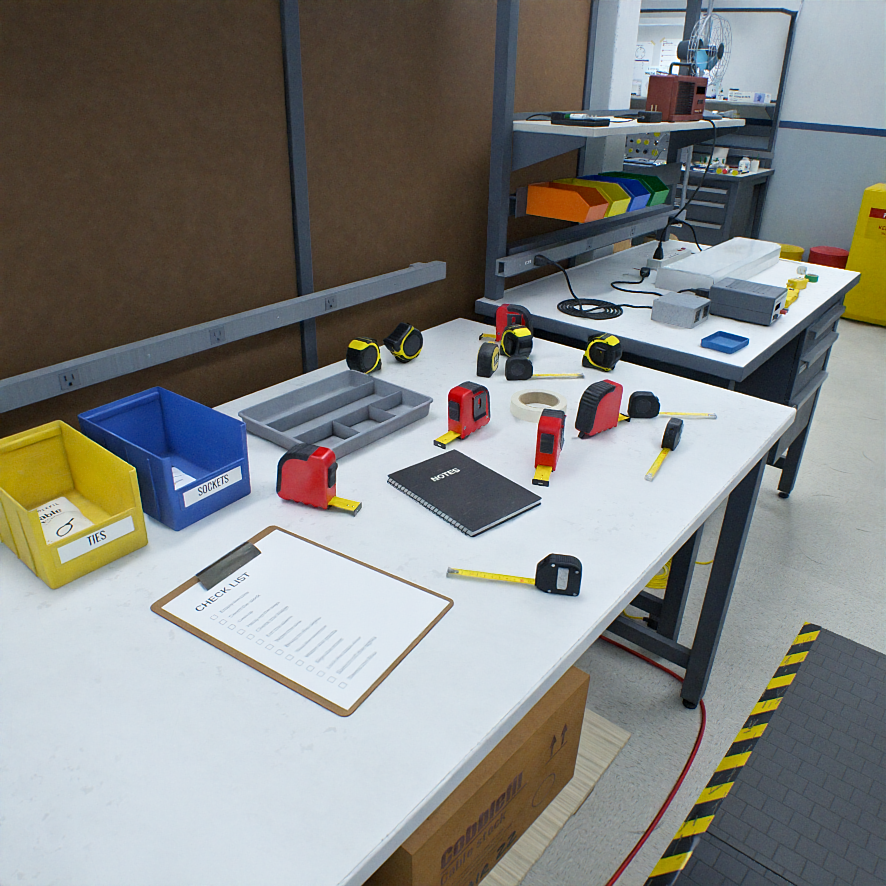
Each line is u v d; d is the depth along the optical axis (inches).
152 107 48.39
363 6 59.16
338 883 23.42
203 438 46.51
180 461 48.56
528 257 77.81
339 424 51.61
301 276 62.83
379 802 26.19
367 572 38.16
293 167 58.63
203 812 25.61
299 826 25.24
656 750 68.61
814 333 88.33
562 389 60.97
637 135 217.29
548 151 70.02
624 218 95.21
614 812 62.62
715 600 66.52
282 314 59.68
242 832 24.96
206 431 46.01
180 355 53.36
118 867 23.60
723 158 210.61
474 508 43.37
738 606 87.75
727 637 82.82
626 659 79.59
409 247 72.93
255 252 58.79
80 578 37.44
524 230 87.87
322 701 30.31
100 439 42.91
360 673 31.72
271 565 38.54
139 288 51.92
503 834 51.45
